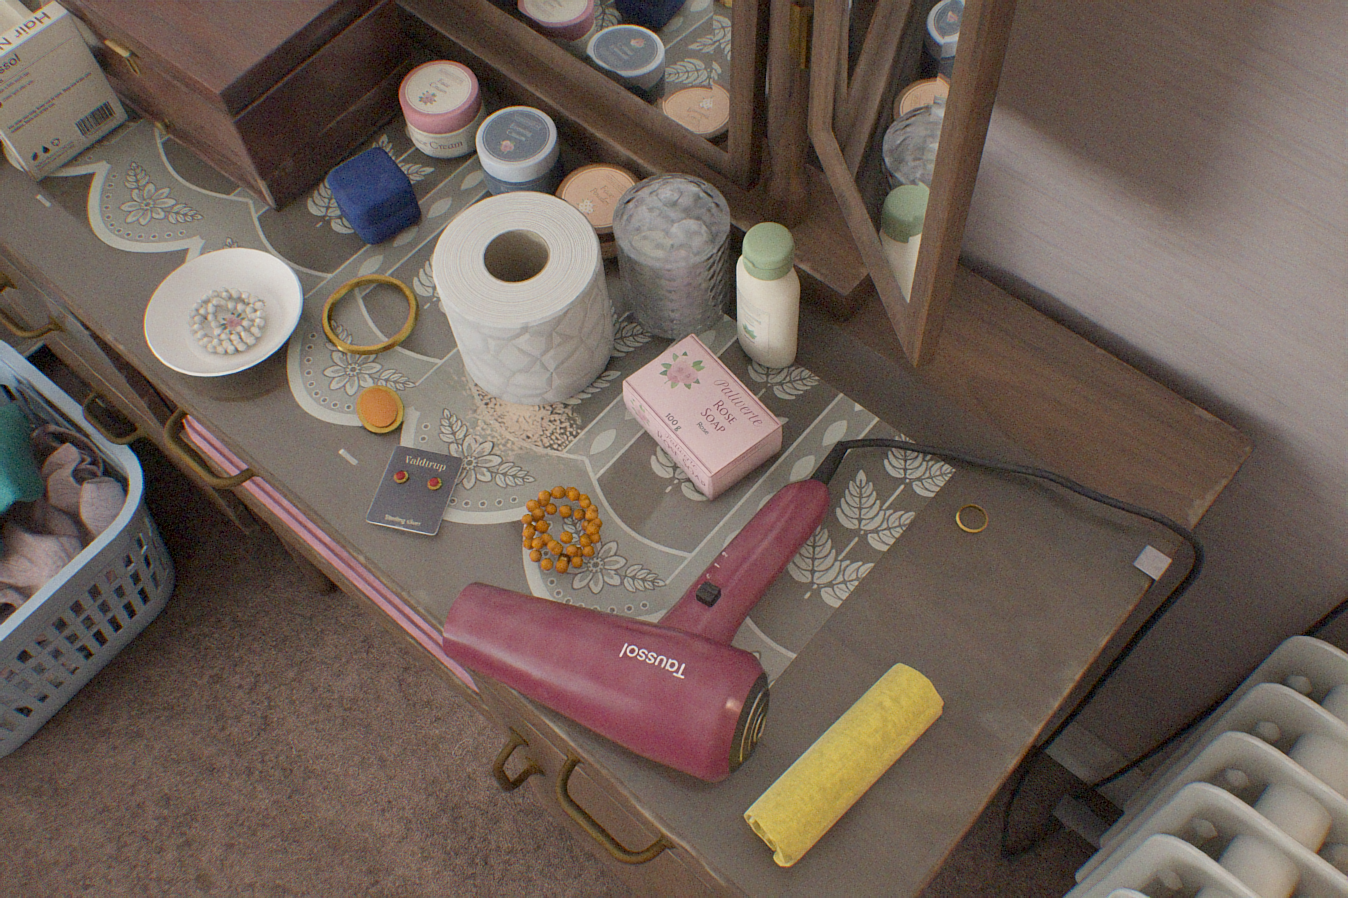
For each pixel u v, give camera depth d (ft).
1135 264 2.794
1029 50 2.576
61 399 4.933
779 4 2.477
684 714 2.302
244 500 4.438
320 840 4.878
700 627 2.461
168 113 3.237
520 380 2.826
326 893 4.781
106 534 4.636
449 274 2.715
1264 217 2.466
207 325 3.059
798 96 2.667
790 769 2.399
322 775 5.000
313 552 3.997
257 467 2.905
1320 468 2.847
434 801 4.928
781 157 2.830
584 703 2.388
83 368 4.691
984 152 2.871
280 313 3.066
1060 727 3.920
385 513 2.801
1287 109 2.265
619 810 3.039
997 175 2.894
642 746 2.362
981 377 2.930
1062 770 4.877
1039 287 3.067
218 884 4.816
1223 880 2.768
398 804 4.930
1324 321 2.545
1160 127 2.486
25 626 4.591
